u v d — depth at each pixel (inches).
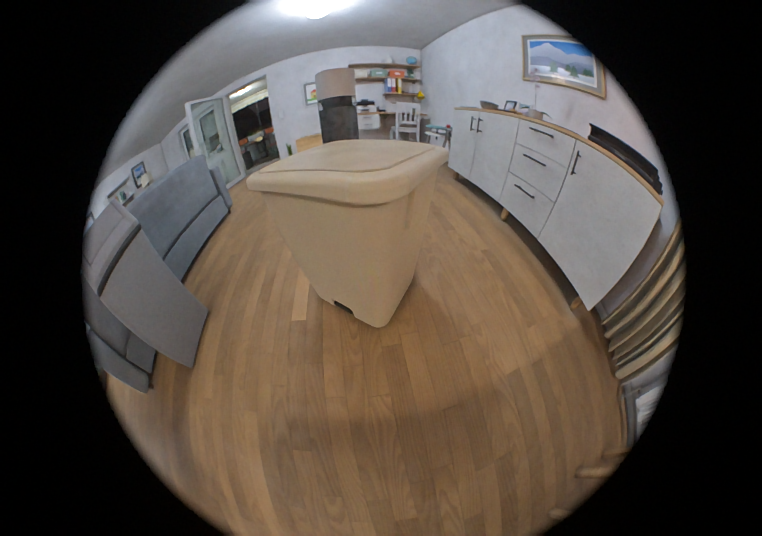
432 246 35.57
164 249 21.41
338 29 24.72
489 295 27.23
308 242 15.50
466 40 21.88
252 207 56.15
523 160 26.87
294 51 36.96
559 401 12.83
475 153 43.32
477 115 34.39
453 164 57.93
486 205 49.59
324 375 19.86
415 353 21.82
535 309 24.47
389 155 10.33
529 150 23.82
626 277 11.63
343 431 15.12
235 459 8.59
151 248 10.05
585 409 9.17
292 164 11.19
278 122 84.06
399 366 20.76
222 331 22.62
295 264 33.17
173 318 14.46
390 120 102.76
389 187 7.59
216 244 41.35
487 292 27.66
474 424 14.64
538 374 17.01
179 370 14.92
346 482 10.25
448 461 11.80
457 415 15.85
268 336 23.03
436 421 15.69
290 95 70.12
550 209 24.14
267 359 20.58
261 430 13.38
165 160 47.08
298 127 92.67
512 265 31.77
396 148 12.42
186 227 30.77
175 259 26.14
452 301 26.88
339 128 30.24
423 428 15.25
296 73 56.76
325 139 32.09
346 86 22.52
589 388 11.36
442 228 39.86
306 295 28.23
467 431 14.18
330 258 15.54
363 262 13.30
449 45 32.14
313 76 63.04
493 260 32.77
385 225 10.72
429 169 10.49
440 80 58.59
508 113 23.65
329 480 10.20
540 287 27.57
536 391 15.39
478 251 34.56
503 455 10.49
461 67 38.60
